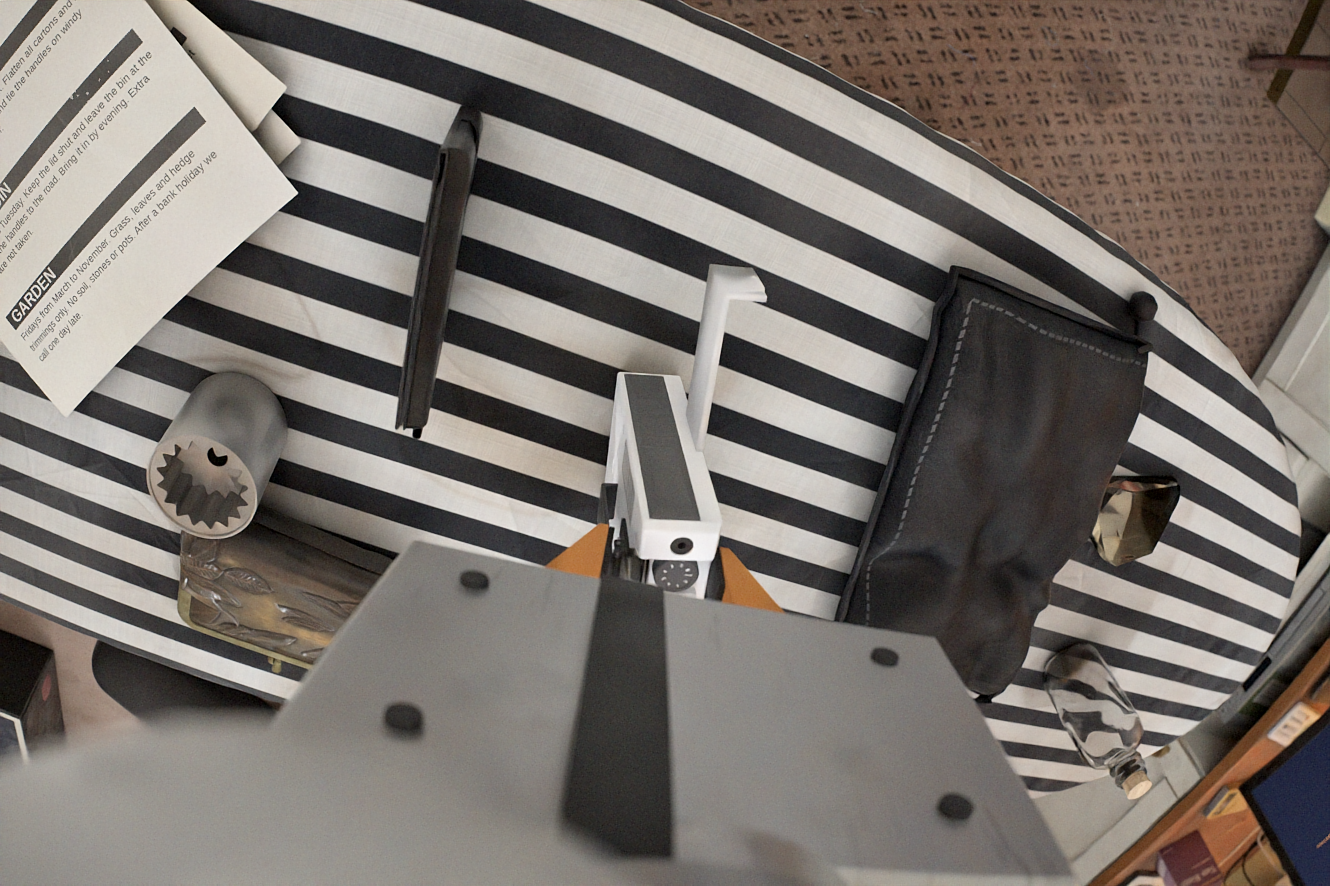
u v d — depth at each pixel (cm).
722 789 12.2
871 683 16.4
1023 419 32.9
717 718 14.2
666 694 13.6
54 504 34.7
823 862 10.4
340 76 27.5
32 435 32.8
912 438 34.9
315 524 36.8
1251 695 112.5
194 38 25.3
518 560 38.8
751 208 31.7
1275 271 122.9
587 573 23.5
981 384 32.5
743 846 9.8
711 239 32.1
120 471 34.3
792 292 33.6
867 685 16.3
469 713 12.8
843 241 32.7
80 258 28.2
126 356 31.8
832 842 11.2
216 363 32.5
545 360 33.9
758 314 33.9
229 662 40.4
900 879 10.7
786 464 37.5
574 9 27.3
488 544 38.2
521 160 29.9
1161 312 35.6
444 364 33.6
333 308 31.9
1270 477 41.9
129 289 29.1
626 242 31.9
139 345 31.6
